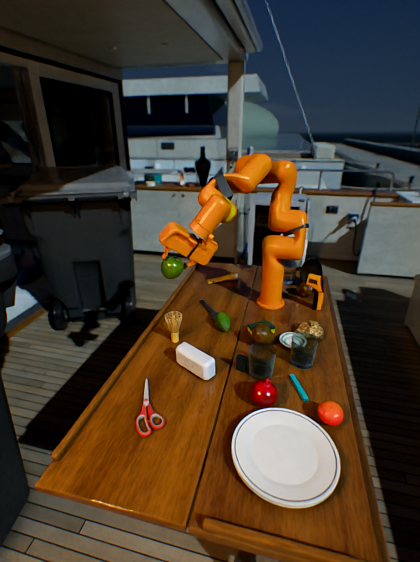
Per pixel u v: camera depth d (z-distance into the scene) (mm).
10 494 1238
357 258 3859
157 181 3837
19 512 1306
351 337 2440
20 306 2901
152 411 884
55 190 2172
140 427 850
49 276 2353
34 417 1770
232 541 613
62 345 2367
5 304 1170
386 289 3175
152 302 2957
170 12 1956
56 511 1330
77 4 1826
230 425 850
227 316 1258
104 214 2218
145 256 4050
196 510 659
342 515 649
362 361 2186
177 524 638
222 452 778
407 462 1519
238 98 3511
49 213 2137
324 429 837
